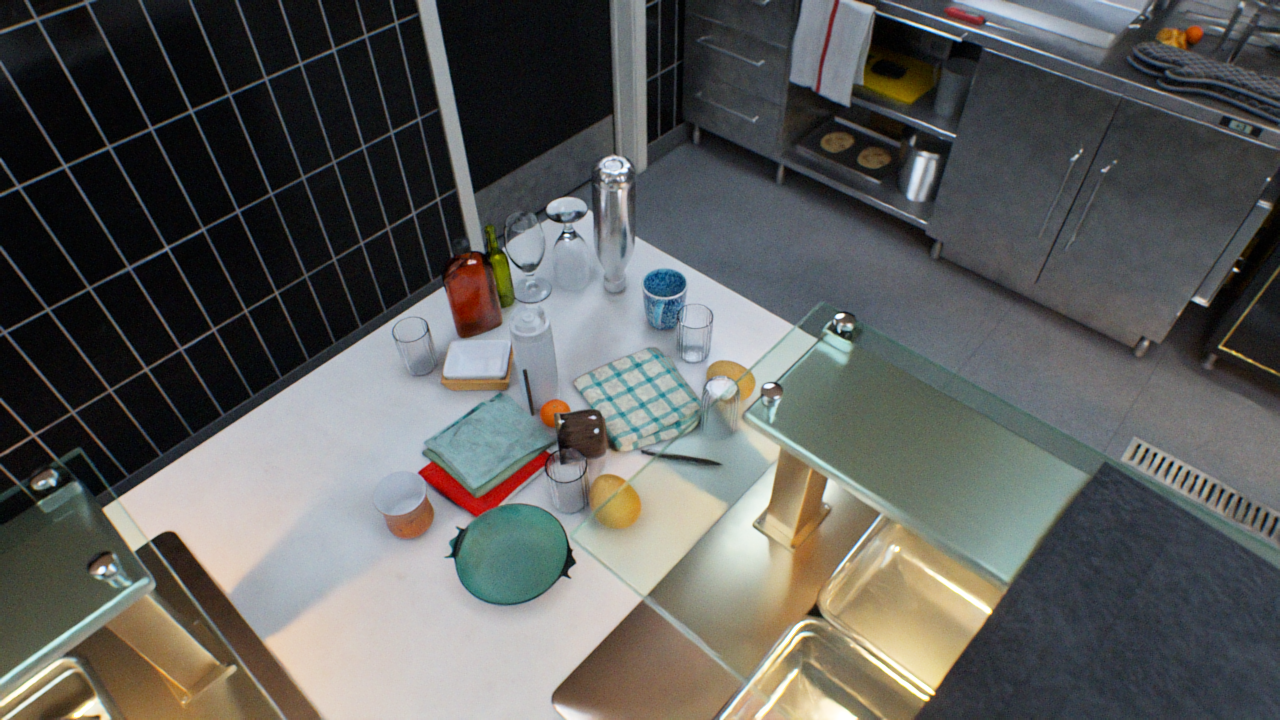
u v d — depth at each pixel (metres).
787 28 2.841
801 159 3.223
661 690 1.078
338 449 1.363
